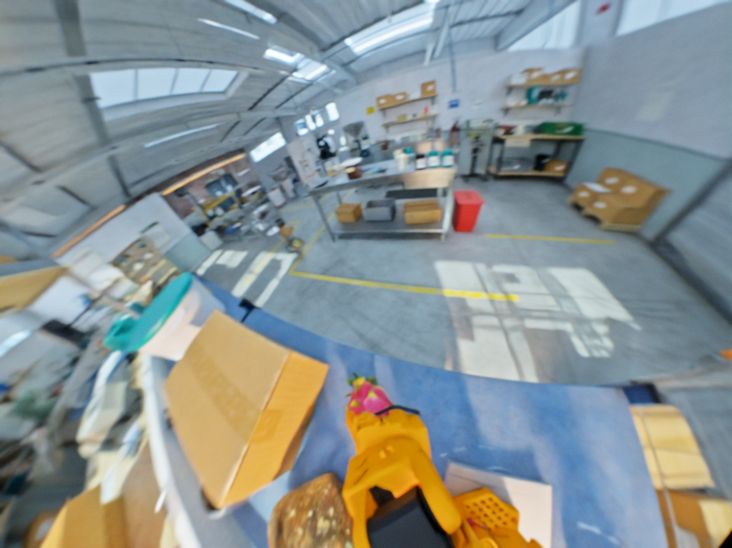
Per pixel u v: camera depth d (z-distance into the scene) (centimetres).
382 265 169.3
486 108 175.8
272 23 113.9
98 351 120.7
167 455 14.2
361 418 11.3
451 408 17.4
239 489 8.1
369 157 304.9
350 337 121.3
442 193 244.9
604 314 47.4
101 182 179.9
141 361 50.9
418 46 264.1
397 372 24.7
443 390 19.8
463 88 170.1
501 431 12.2
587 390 9.0
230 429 12.1
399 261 165.4
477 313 97.9
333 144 558.4
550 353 56.6
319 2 103.2
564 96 91.6
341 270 184.4
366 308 137.0
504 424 12.6
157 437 16.5
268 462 12.4
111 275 196.5
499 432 12.2
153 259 285.6
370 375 25.8
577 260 80.7
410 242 181.6
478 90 161.6
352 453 16.7
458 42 235.1
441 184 120.6
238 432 11.8
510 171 200.0
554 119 126.5
